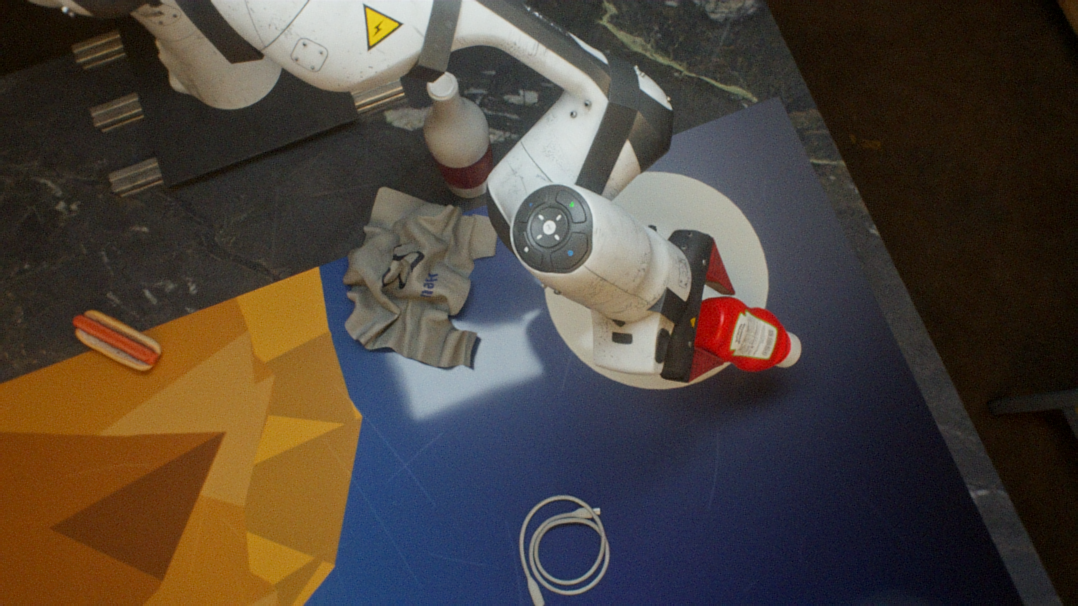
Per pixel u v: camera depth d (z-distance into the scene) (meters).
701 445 1.044
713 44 1.159
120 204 1.138
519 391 1.065
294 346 1.087
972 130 2.060
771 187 1.111
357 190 1.131
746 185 1.113
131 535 1.044
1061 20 2.113
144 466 1.061
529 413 1.059
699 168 1.120
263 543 1.036
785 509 1.025
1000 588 0.998
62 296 1.113
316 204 1.129
